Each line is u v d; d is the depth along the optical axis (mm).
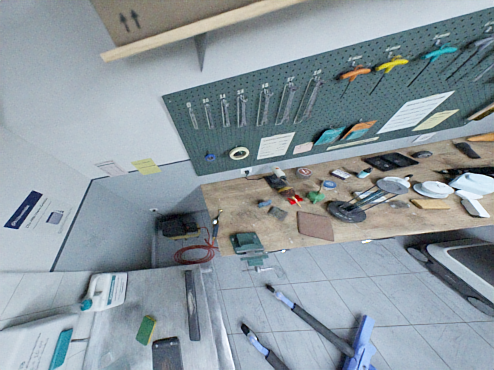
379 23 526
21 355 467
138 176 1188
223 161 1085
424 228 808
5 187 658
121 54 340
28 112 679
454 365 906
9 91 601
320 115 814
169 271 926
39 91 611
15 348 464
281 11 479
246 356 1104
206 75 617
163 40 327
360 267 1298
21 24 452
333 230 896
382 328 1055
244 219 1064
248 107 733
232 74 622
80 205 988
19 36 473
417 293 1129
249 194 1196
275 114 782
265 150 1021
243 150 916
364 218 877
